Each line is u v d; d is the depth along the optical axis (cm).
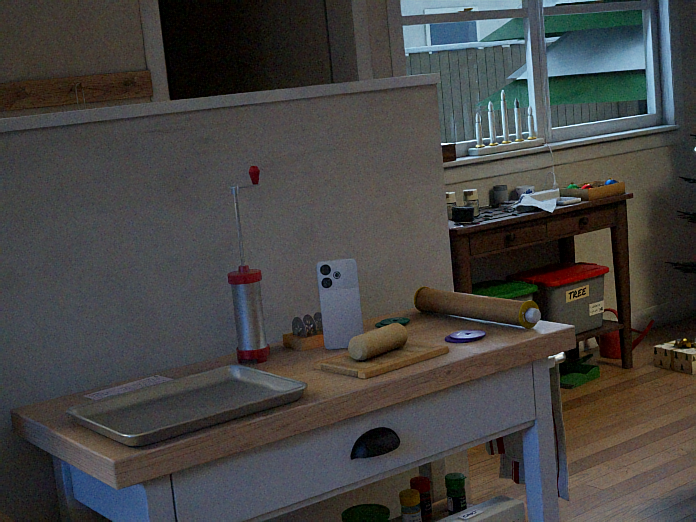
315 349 218.4
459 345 210.4
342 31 451.3
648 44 561.0
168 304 218.0
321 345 220.3
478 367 203.2
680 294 575.0
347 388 189.0
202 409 184.7
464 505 236.0
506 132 499.8
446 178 478.4
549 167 514.3
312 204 235.6
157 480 170.2
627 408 442.9
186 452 170.1
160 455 167.6
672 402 444.6
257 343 211.8
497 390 209.4
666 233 565.2
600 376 490.2
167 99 401.3
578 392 470.3
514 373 211.6
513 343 208.1
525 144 504.0
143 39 394.5
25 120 198.4
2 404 200.4
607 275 542.1
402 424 196.8
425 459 201.5
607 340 516.5
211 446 172.5
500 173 496.1
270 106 228.0
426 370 196.3
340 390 188.2
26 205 200.3
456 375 200.3
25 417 191.2
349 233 241.6
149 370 216.7
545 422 217.5
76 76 379.9
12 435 201.9
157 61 397.8
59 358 206.0
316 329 219.9
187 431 172.4
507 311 219.0
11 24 367.7
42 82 373.2
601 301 490.0
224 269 224.6
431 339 217.2
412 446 198.5
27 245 201.0
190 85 582.0
